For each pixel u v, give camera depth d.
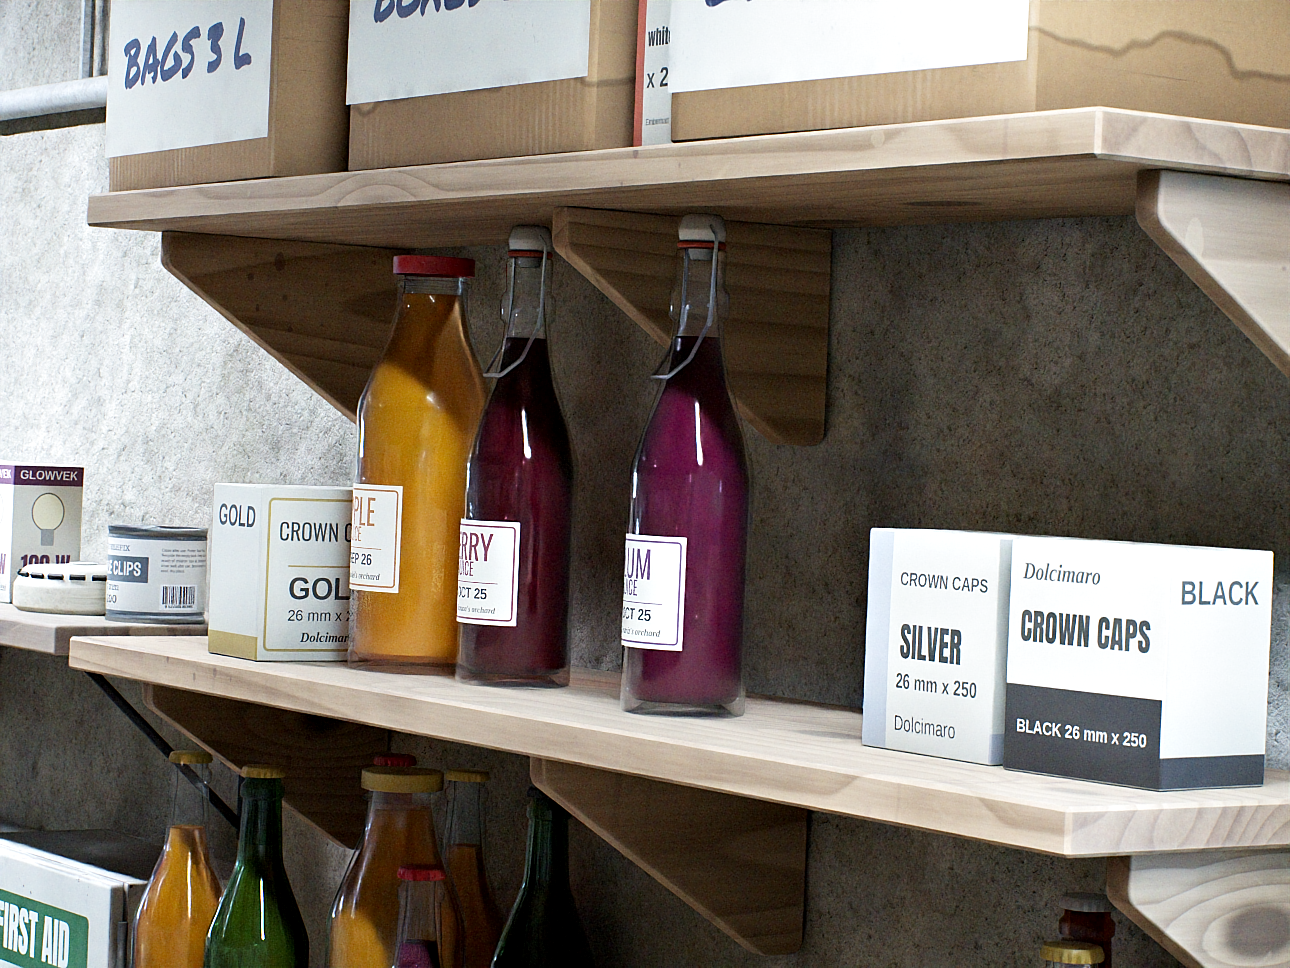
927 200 1.693
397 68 1.916
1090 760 1.527
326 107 2.047
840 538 1.939
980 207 1.726
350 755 2.340
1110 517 1.749
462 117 1.858
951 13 1.512
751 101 1.628
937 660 1.617
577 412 2.173
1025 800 1.439
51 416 2.850
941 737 1.614
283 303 2.297
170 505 2.658
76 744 2.790
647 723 1.745
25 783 2.872
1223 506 1.680
